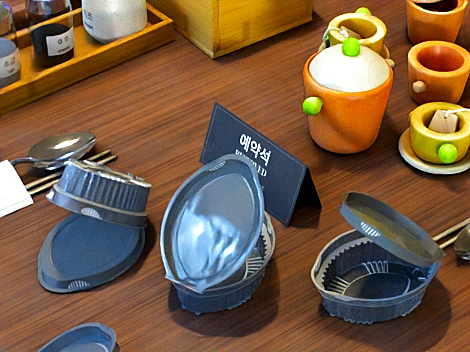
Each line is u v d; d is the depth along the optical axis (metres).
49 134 0.958
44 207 0.883
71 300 0.803
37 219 0.872
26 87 0.983
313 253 0.840
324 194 0.894
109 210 0.796
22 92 0.983
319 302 0.800
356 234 0.816
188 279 0.778
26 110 0.985
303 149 0.940
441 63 0.997
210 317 0.790
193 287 0.766
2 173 0.891
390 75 0.904
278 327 0.782
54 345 0.703
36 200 0.890
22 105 0.991
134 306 0.798
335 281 0.816
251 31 1.058
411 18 1.045
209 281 0.772
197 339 0.773
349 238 0.815
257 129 0.962
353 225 0.739
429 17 1.028
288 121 0.971
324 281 0.797
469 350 0.764
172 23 1.060
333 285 0.813
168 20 1.060
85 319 0.789
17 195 0.886
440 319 0.787
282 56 1.051
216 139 0.910
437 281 0.816
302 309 0.795
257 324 0.784
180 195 0.793
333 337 0.774
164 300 0.803
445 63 0.995
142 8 1.043
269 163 0.869
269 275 0.822
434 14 1.024
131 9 1.031
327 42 1.029
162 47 1.064
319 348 0.766
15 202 0.881
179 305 0.799
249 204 0.777
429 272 0.793
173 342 0.771
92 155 0.935
